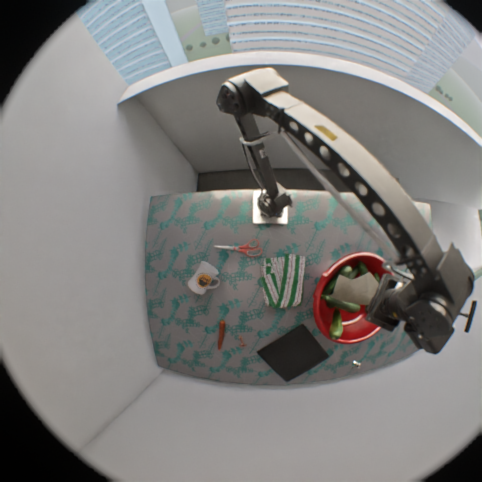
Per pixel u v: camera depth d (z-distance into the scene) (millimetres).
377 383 547
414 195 2060
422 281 122
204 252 721
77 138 278
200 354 656
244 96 181
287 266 679
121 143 538
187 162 1319
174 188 1137
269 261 706
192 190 1470
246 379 637
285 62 412
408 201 124
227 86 173
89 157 369
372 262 615
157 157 872
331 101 717
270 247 721
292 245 721
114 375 348
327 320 667
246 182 1565
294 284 664
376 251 712
